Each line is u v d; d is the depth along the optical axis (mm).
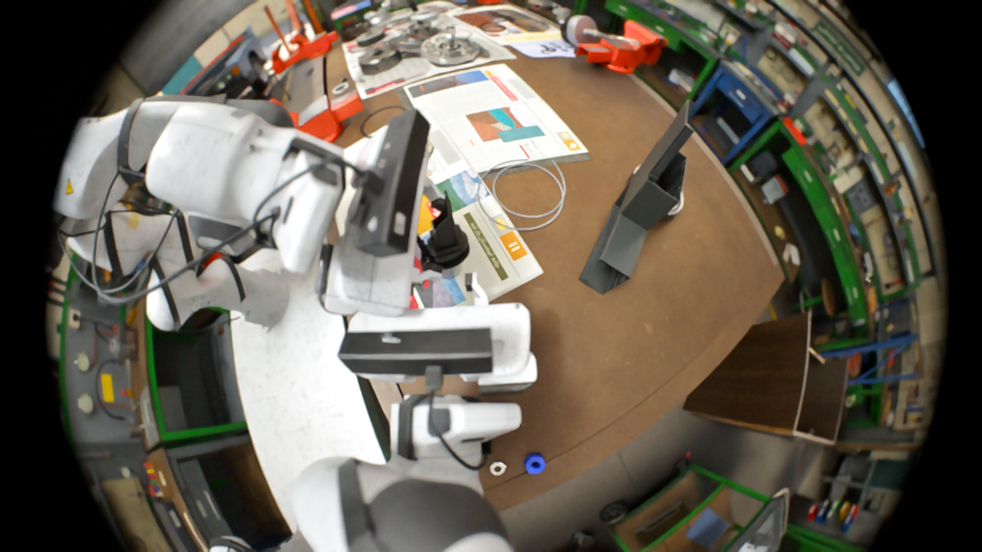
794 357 547
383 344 181
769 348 709
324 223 133
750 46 683
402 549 64
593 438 395
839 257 630
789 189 1061
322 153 138
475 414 169
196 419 778
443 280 457
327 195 124
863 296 450
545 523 1040
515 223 483
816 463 884
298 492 112
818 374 661
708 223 496
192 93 1018
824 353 862
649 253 473
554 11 1905
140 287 424
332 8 1872
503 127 544
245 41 1078
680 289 456
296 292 563
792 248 1190
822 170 607
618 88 608
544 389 416
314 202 121
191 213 103
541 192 500
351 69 648
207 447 532
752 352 812
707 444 1111
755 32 533
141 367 353
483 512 99
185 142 60
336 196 130
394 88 597
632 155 533
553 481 377
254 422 475
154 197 533
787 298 1310
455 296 451
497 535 89
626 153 534
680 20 999
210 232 123
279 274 564
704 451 1101
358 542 61
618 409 406
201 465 630
